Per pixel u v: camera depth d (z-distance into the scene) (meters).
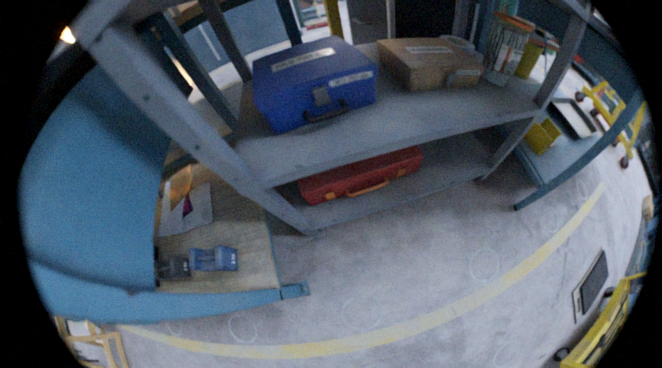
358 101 0.347
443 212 0.717
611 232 0.369
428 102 0.355
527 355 0.318
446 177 0.655
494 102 0.339
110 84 0.135
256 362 0.522
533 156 0.526
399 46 0.363
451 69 0.309
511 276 0.538
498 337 0.429
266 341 0.571
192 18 0.307
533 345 0.335
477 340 0.452
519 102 0.333
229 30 0.346
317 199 0.638
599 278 0.288
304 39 1.721
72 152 0.080
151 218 0.223
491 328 0.460
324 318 0.603
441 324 0.524
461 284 0.580
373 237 0.719
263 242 0.557
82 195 0.097
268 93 0.279
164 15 0.190
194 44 1.384
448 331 0.503
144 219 0.207
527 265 0.536
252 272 0.518
